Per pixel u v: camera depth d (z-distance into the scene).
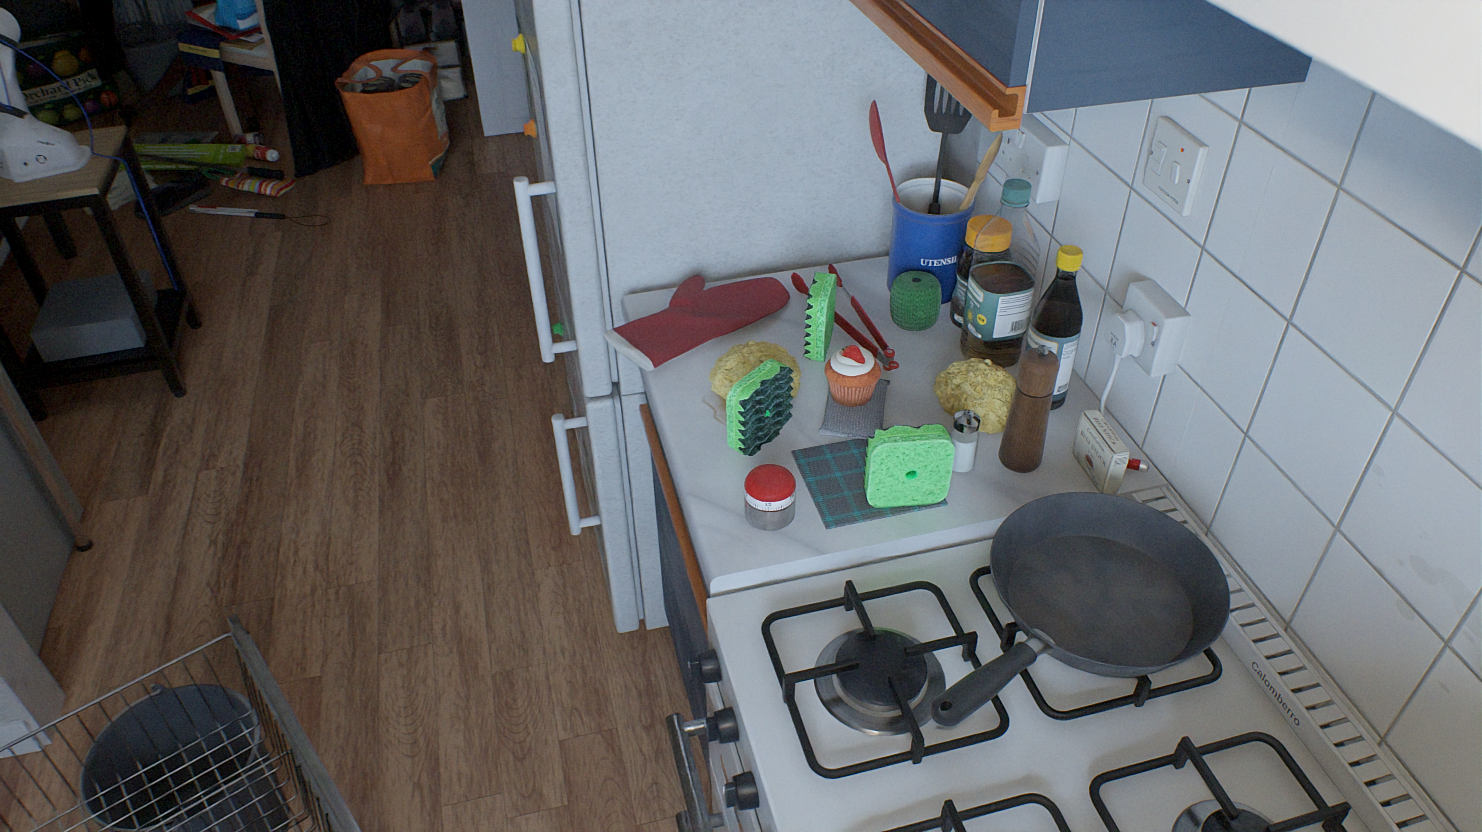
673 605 1.935
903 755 1.023
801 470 1.333
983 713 1.078
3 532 2.170
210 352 3.128
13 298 3.388
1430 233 0.866
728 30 1.476
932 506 1.280
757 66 1.520
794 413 1.428
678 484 1.339
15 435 2.255
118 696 2.163
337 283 3.419
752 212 1.670
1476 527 0.870
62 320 2.827
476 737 2.082
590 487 2.206
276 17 3.673
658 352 1.508
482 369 3.039
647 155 1.563
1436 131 0.842
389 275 3.452
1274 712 1.071
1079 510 1.202
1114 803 0.996
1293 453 1.078
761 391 1.319
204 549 2.493
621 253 1.656
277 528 2.545
